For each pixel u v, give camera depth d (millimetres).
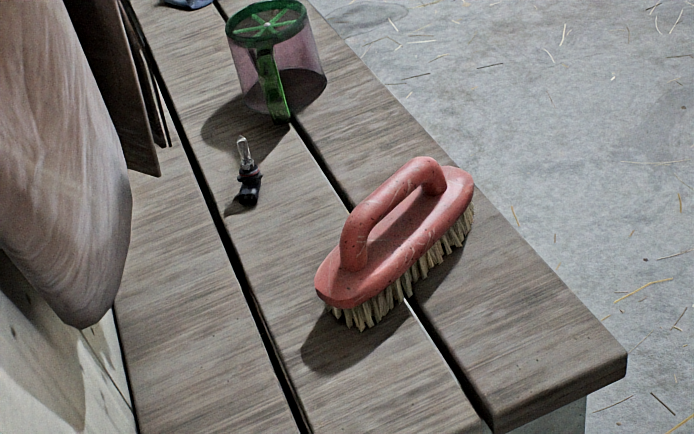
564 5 1845
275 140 844
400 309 628
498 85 1646
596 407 1034
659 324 1113
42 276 379
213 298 679
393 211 647
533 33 1777
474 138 1524
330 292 594
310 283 670
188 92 960
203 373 617
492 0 1932
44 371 418
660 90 1525
